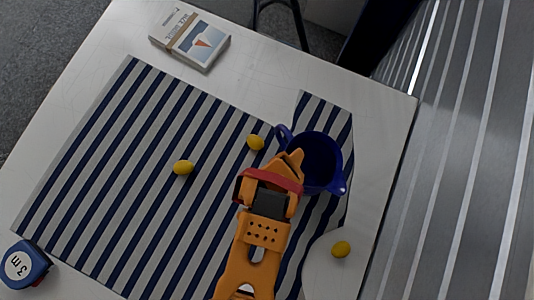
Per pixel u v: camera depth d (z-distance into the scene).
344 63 1.758
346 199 0.659
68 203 0.619
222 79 0.715
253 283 0.344
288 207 0.343
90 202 0.623
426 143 0.621
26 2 1.761
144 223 0.619
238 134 0.681
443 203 0.465
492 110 0.437
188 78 0.710
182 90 0.700
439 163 0.527
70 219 0.612
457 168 0.467
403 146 0.701
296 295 0.602
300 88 0.722
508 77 0.428
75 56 0.706
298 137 0.572
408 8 1.267
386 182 0.676
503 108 0.413
